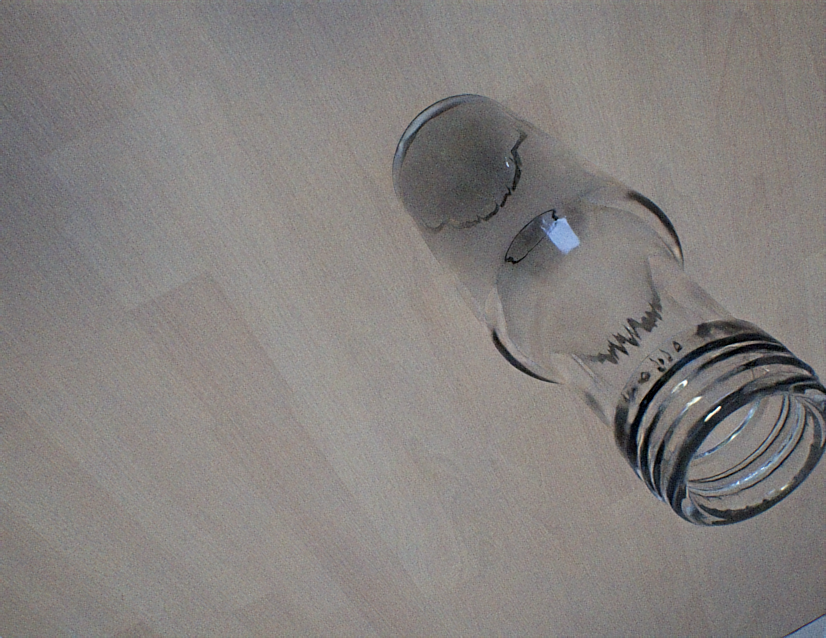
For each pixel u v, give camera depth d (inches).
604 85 8.66
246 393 9.30
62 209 7.56
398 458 10.60
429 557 11.84
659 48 8.63
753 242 10.55
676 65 8.80
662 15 8.44
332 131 7.98
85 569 9.93
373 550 11.38
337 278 8.88
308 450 10.04
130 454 9.24
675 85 8.93
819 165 10.21
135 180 7.63
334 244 8.65
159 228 7.95
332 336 9.26
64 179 7.42
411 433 10.44
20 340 8.11
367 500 10.82
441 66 7.98
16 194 7.36
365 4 7.44
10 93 6.91
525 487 11.69
